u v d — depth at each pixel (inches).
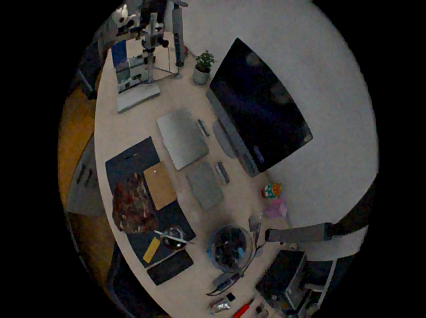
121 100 18.51
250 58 14.67
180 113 24.42
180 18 17.80
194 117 26.19
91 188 21.95
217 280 15.51
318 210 18.37
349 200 10.31
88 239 19.72
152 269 11.98
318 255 18.45
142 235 14.10
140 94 21.17
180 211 18.41
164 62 29.08
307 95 14.58
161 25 41.61
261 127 17.90
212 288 14.94
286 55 14.26
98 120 15.17
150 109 22.19
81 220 20.39
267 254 21.74
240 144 22.47
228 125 23.23
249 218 23.00
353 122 7.68
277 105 14.61
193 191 20.27
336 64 6.76
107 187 13.50
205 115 27.68
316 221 19.14
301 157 20.08
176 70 29.61
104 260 21.77
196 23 26.60
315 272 11.51
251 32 16.88
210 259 15.79
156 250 14.21
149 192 17.20
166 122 22.34
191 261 15.28
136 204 14.90
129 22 11.40
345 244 9.61
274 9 9.72
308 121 16.34
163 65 28.42
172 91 26.25
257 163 20.64
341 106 9.22
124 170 16.09
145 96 21.60
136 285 10.36
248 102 18.14
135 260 11.74
